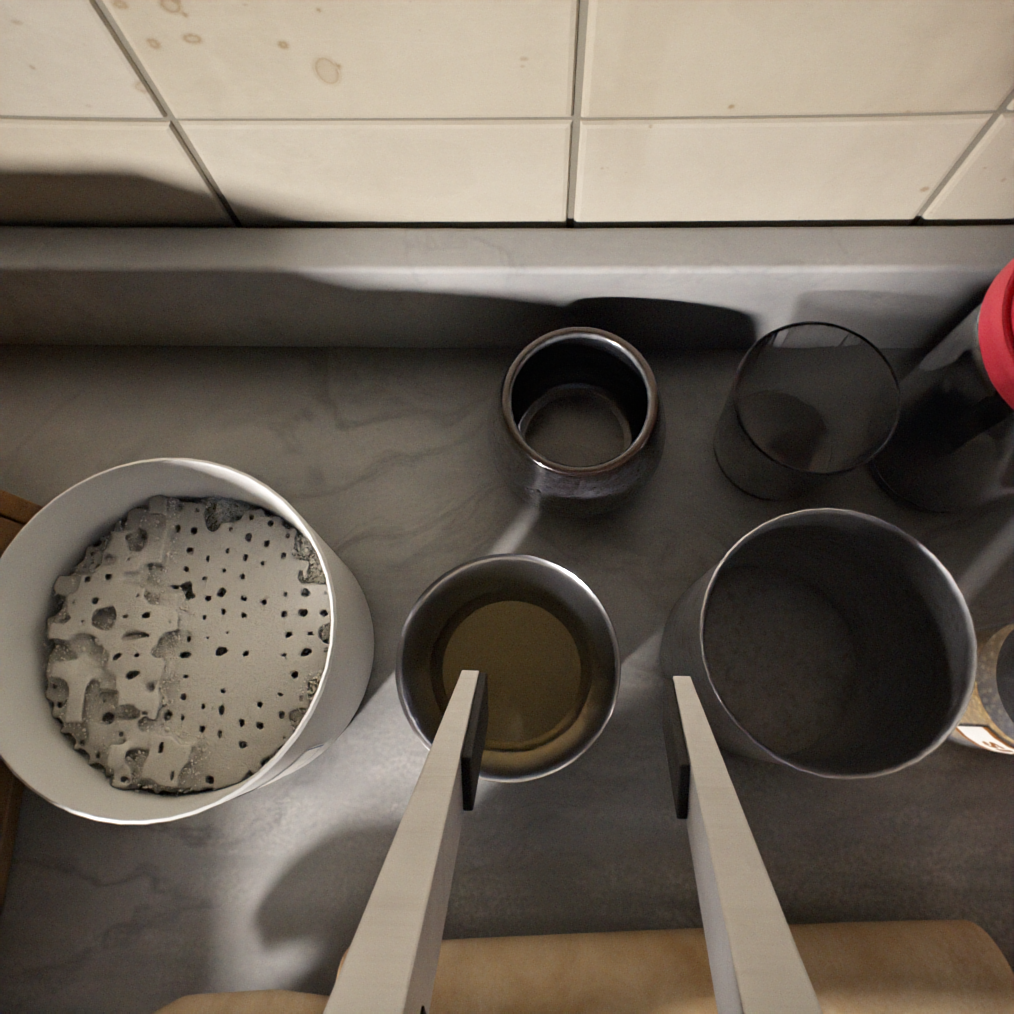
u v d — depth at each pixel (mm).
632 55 294
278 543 374
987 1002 341
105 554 370
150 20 284
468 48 292
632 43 289
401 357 468
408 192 373
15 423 466
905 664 363
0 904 407
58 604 376
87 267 392
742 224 393
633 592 435
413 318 433
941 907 398
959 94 311
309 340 461
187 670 363
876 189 366
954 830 406
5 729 332
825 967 349
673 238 386
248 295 413
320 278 395
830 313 421
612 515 445
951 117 325
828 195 371
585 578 438
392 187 370
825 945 357
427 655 405
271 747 355
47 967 404
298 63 300
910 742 319
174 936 405
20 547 344
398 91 313
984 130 333
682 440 453
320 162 354
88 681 357
